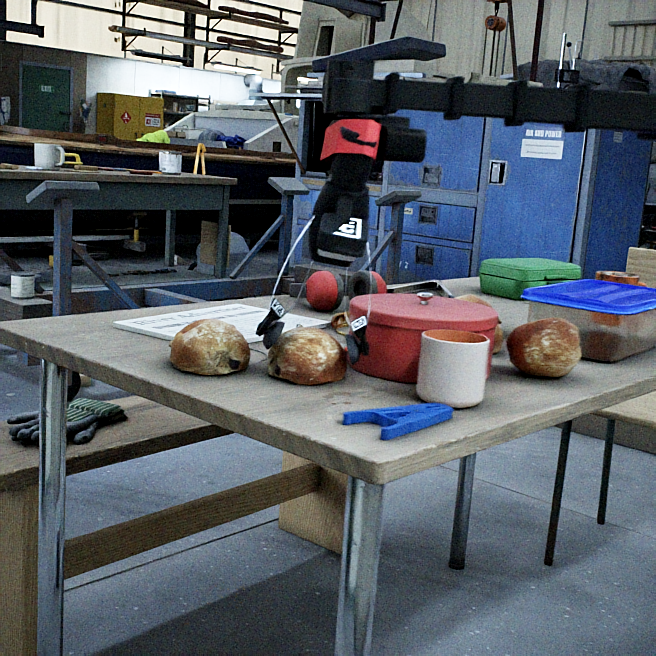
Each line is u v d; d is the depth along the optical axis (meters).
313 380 1.125
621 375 1.309
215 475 2.872
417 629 2.027
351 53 7.145
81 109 16.654
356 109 1.027
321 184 7.363
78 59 16.428
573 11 17.220
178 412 1.952
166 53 18.061
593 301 1.366
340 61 1.055
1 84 15.468
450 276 6.593
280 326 1.134
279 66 20.307
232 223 9.128
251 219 8.720
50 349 1.243
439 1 19.170
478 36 18.631
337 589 2.184
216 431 1.906
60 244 3.377
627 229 6.353
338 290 1.615
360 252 1.000
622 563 2.443
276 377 1.158
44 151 4.663
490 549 2.471
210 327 1.149
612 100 1.130
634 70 12.782
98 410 1.824
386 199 4.741
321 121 7.642
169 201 5.146
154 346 1.280
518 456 3.271
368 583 0.979
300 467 2.356
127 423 1.853
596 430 3.549
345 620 0.988
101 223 7.627
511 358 1.267
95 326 1.384
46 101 16.127
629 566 2.428
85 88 16.636
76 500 2.600
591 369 1.334
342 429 0.962
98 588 2.107
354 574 0.975
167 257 5.837
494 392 1.161
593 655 1.971
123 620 1.976
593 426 3.556
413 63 6.846
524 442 3.440
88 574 2.170
